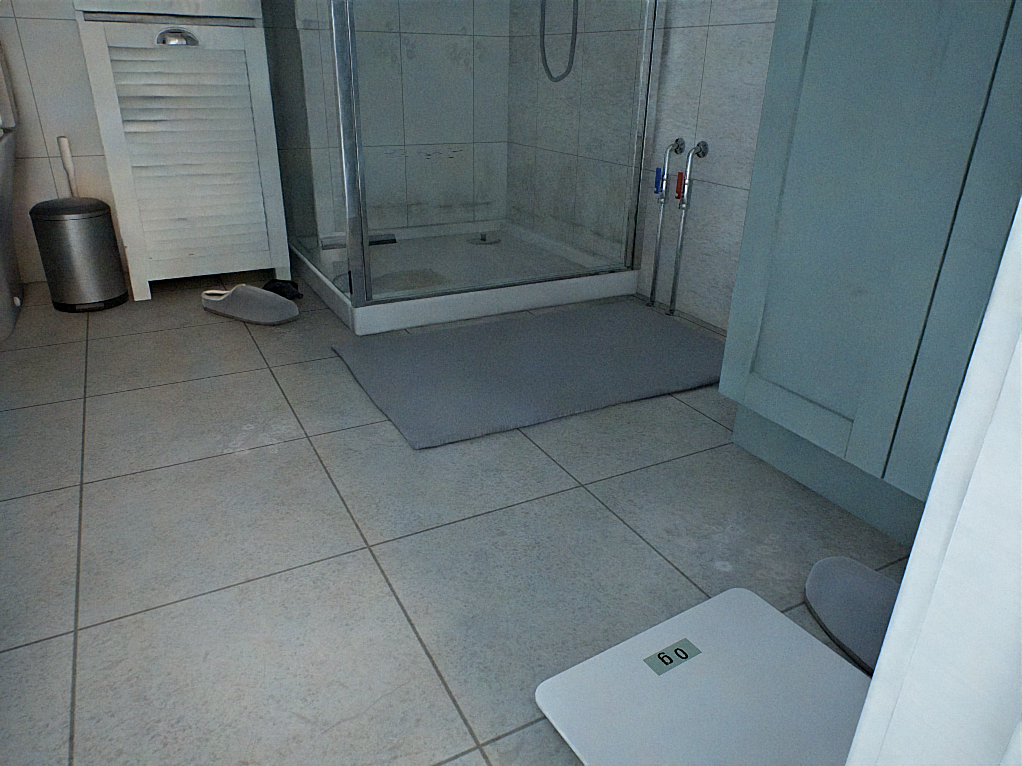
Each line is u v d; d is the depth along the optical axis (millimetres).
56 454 1112
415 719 673
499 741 652
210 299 1734
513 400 1296
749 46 1483
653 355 1520
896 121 798
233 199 1833
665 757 613
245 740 649
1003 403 207
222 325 1668
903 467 858
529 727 667
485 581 854
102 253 1720
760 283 1006
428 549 909
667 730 638
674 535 945
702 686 684
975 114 717
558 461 1118
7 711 673
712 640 740
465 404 1282
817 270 927
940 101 744
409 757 636
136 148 1692
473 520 969
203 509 982
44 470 1068
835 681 693
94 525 944
